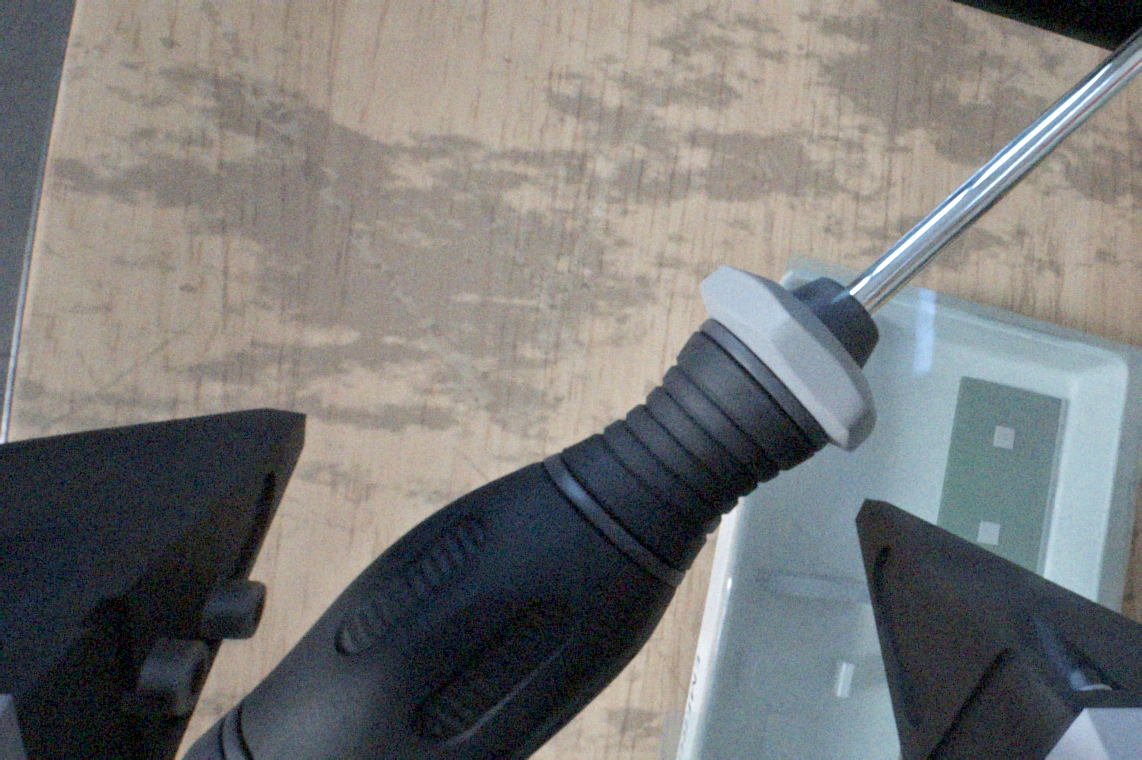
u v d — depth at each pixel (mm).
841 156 299
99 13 217
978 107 321
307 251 235
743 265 284
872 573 129
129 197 219
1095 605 118
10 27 848
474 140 252
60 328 213
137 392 219
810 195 294
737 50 285
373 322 240
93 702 56
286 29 234
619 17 270
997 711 95
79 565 58
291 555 231
